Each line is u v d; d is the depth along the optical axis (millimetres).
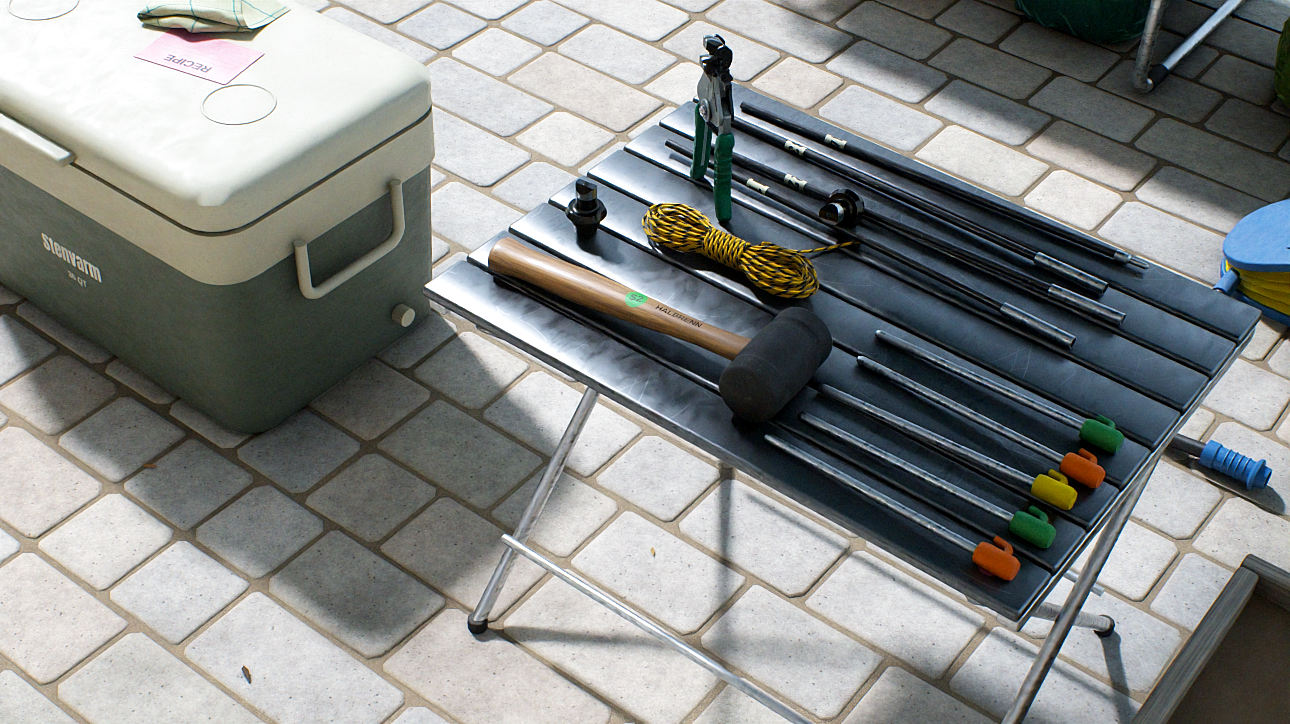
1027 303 1541
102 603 1846
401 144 1981
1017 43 2771
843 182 1672
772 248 1550
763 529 1953
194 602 1847
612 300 1480
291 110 1906
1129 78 2702
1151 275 1577
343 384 2113
